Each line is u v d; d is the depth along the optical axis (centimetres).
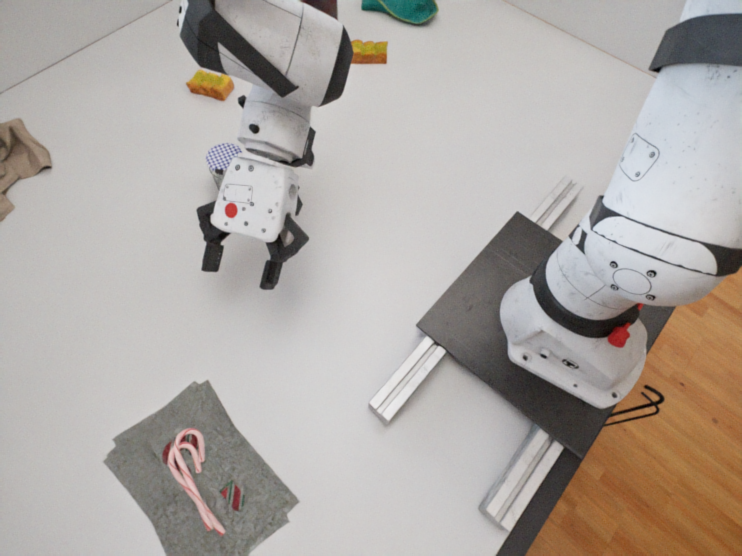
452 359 68.8
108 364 67.3
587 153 88.5
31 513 58.2
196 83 91.6
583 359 57.4
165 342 69.1
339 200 82.0
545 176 85.6
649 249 30.7
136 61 97.7
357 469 61.5
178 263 75.4
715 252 29.3
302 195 82.3
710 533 128.8
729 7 24.3
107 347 68.5
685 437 140.7
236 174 55.5
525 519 59.4
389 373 67.6
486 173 85.7
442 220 80.5
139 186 82.5
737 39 24.1
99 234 77.6
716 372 150.5
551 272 53.2
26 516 58.1
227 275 74.5
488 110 93.3
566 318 53.6
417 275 75.3
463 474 61.5
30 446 61.9
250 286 73.7
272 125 52.4
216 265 59.7
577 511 130.6
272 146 53.9
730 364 151.9
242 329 70.3
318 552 57.0
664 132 30.1
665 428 141.8
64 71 95.8
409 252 77.3
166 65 97.4
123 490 59.7
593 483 134.1
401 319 71.7
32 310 71.0
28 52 91.8
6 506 58.5
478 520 59.0
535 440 59.9
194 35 41.4
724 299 163.0
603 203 35.2
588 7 98.6
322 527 58.2
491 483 61.0
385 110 92.7
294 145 54.4
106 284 73.3
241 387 66.2
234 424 63.8
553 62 100.6
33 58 93.1
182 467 59.3
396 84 96.3
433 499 60.0
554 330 56.8
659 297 32.6
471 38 103.8
